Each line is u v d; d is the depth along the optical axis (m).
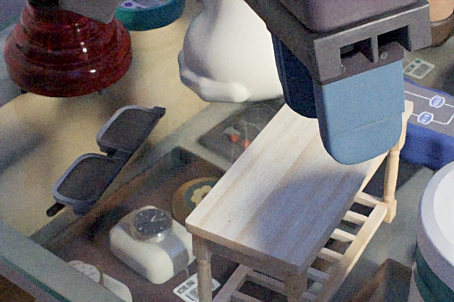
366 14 0.397
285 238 0.489
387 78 0.437
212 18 0.695
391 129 0.455
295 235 0.491
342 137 0.447
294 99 0.487
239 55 0.685
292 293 0.495
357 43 0.420
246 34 0.682
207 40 0.696
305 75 0.482
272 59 0.687
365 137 0.452
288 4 0.409
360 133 0.450
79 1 0.414
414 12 0.405
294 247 0.484
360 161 0.459
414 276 0.434
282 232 0.492
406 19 0.405
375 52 0.408
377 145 0.457
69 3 0.414
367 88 0.436
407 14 0.404
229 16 0.684
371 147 0.456
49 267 0.607
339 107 0.436
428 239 0.403
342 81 0.429
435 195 0.420
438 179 0.428
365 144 0.454
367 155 0.458
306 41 0.404
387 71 0.435
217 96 0.704
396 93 0.443
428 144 0.642
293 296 0.496
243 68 0.687
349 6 0.392
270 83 0.694
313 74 0.410
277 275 0.499
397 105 0.447
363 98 0.438
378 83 0.436
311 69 0.410
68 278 0.600
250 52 0.684
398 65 0.435
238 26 0.682
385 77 0.436
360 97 0.437
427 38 0.413
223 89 0.698
